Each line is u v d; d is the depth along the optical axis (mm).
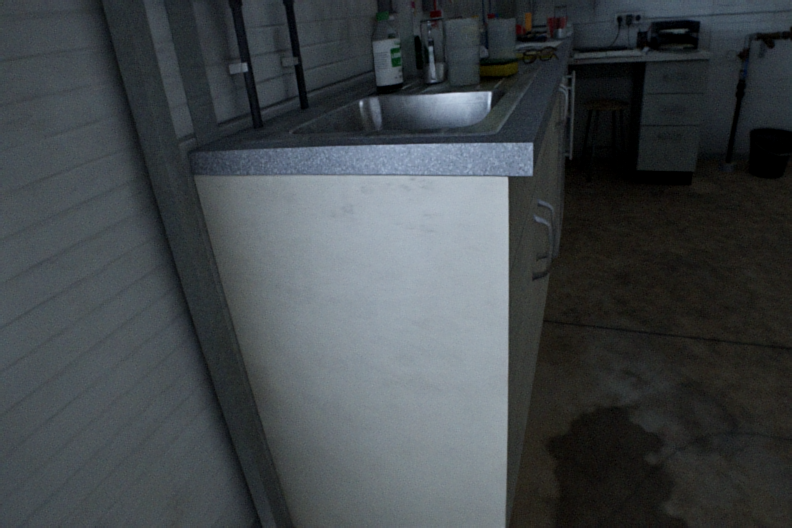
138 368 783
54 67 615
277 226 761
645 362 1520
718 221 2360
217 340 874
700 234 2259
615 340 1643
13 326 585
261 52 946
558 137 1927
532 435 1325
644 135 2788
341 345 812
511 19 3369
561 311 1845
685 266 2014
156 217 805
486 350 694
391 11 1451
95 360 704
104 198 706
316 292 785
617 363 1537
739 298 1751
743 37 2876
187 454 901
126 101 731
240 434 975
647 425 1292
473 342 697
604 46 3127
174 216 778
